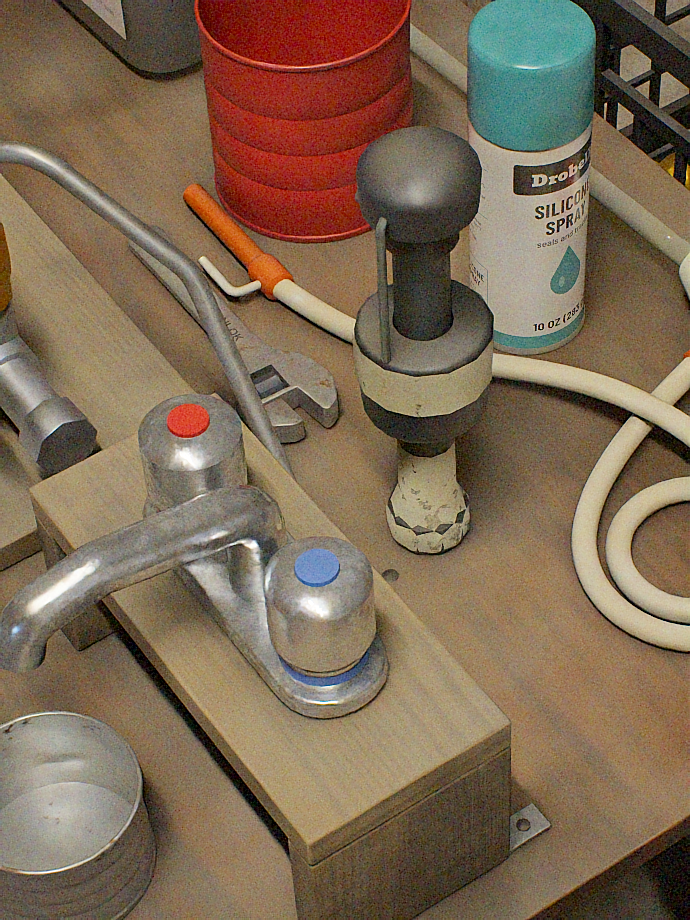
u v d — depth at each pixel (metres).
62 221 1.360
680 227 1.332
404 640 1.005
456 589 1.162
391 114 1.295
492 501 1.200
